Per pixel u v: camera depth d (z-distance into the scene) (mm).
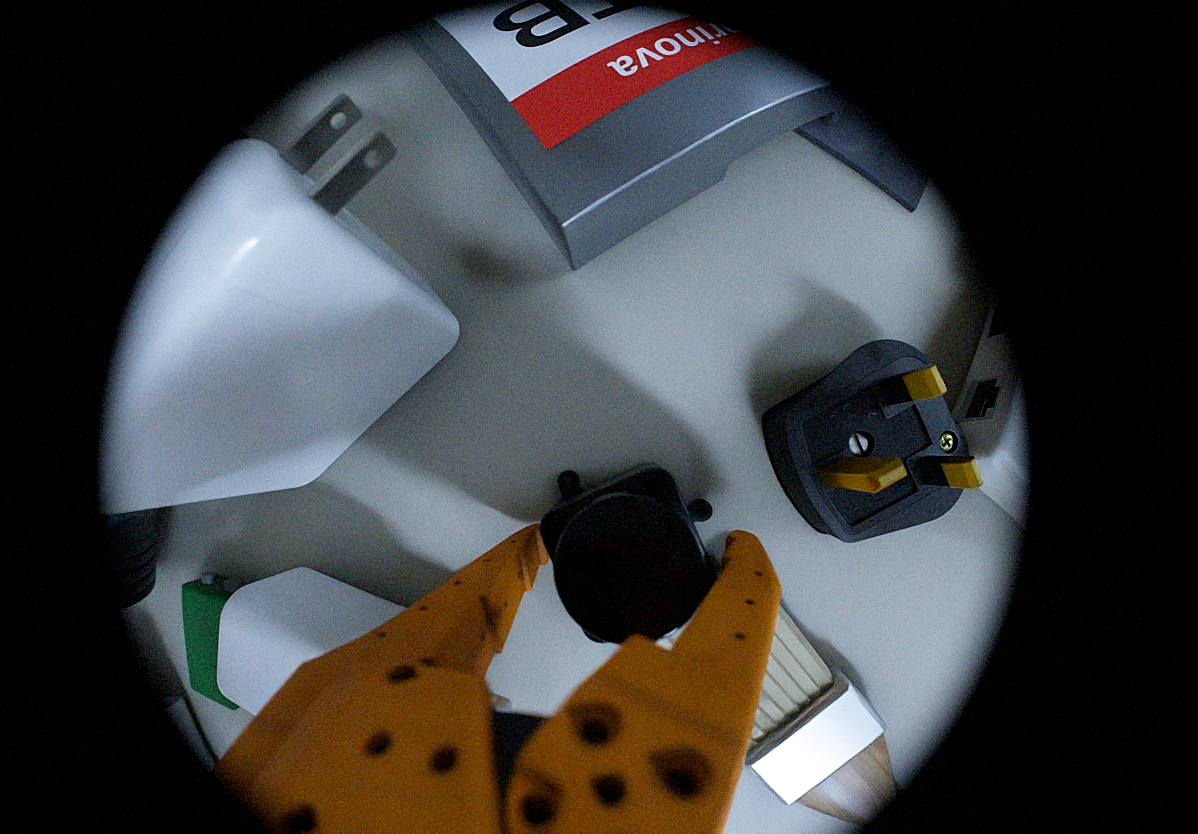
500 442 129
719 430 119
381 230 133
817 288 114
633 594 90
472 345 129
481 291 128
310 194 60
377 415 128
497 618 90
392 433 134
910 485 95
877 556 114
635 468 117
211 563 148
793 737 107
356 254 70
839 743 105
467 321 129
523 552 103
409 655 68
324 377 92
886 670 114
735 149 99
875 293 111
